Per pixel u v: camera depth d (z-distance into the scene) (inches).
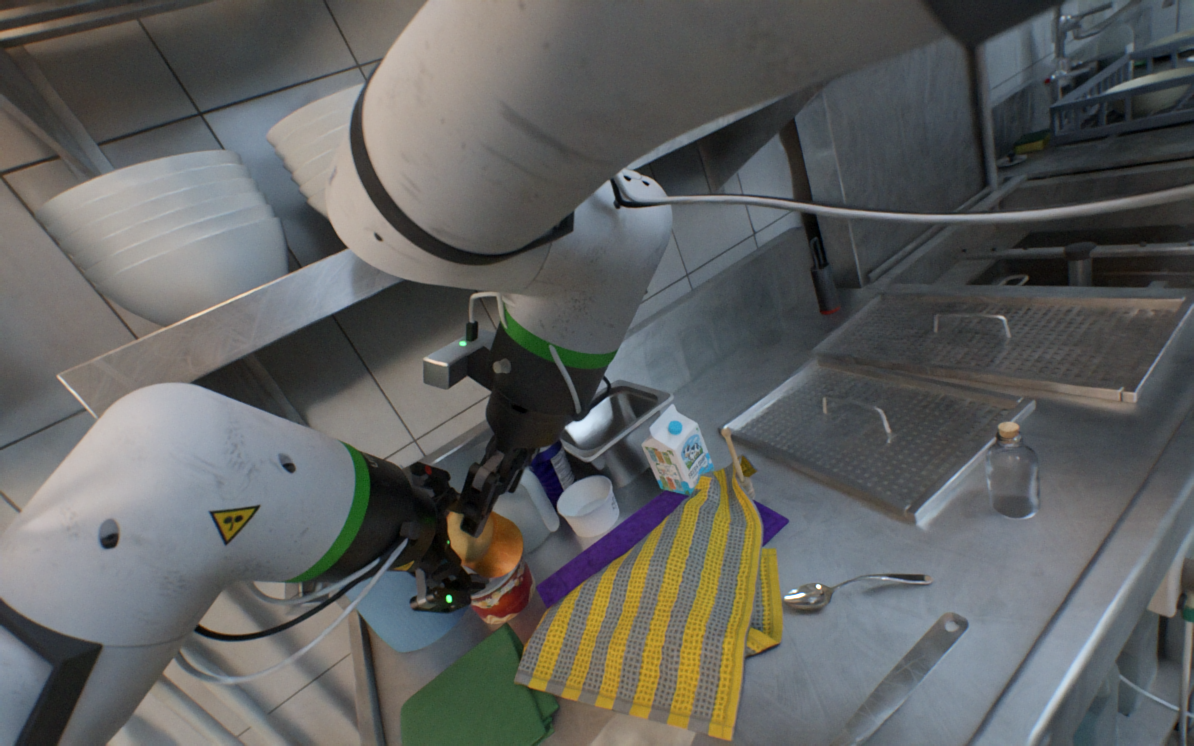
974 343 29.79
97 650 9.64
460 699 21.65
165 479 9.98
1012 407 24.34
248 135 24.92
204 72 23.75
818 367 34.04
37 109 19.47
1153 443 20.04
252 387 24.41
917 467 23.44
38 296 22.22
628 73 5.24
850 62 4.67
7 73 18.73
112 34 22.04
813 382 32.72
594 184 8.01
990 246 50.60
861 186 41.11
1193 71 48.20
